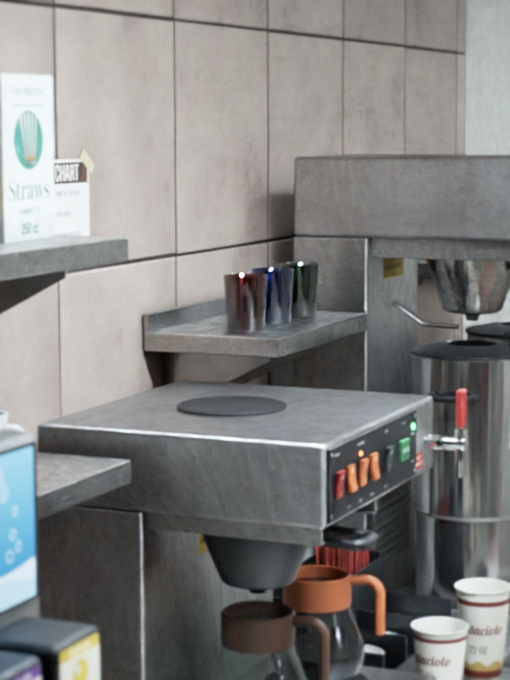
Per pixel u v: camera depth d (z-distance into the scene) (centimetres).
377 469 245.8
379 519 339.7
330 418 250.1
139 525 242.2
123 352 289.7
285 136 348.1
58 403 270.9
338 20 371.4
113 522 243.8
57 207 267.6
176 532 252.2
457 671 284.1
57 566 248.3
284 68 346.1
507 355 327.3
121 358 289.2
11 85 219.4
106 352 284.4
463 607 291.9
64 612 248.7
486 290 328.6
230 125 324.1
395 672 277.4
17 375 259.5
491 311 331.4
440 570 334.0
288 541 234.3
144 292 295.6
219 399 264.7
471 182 317.7
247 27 329.9
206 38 313.0
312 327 300.9
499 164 315.3
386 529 344.5
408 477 260.5
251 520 235.2
